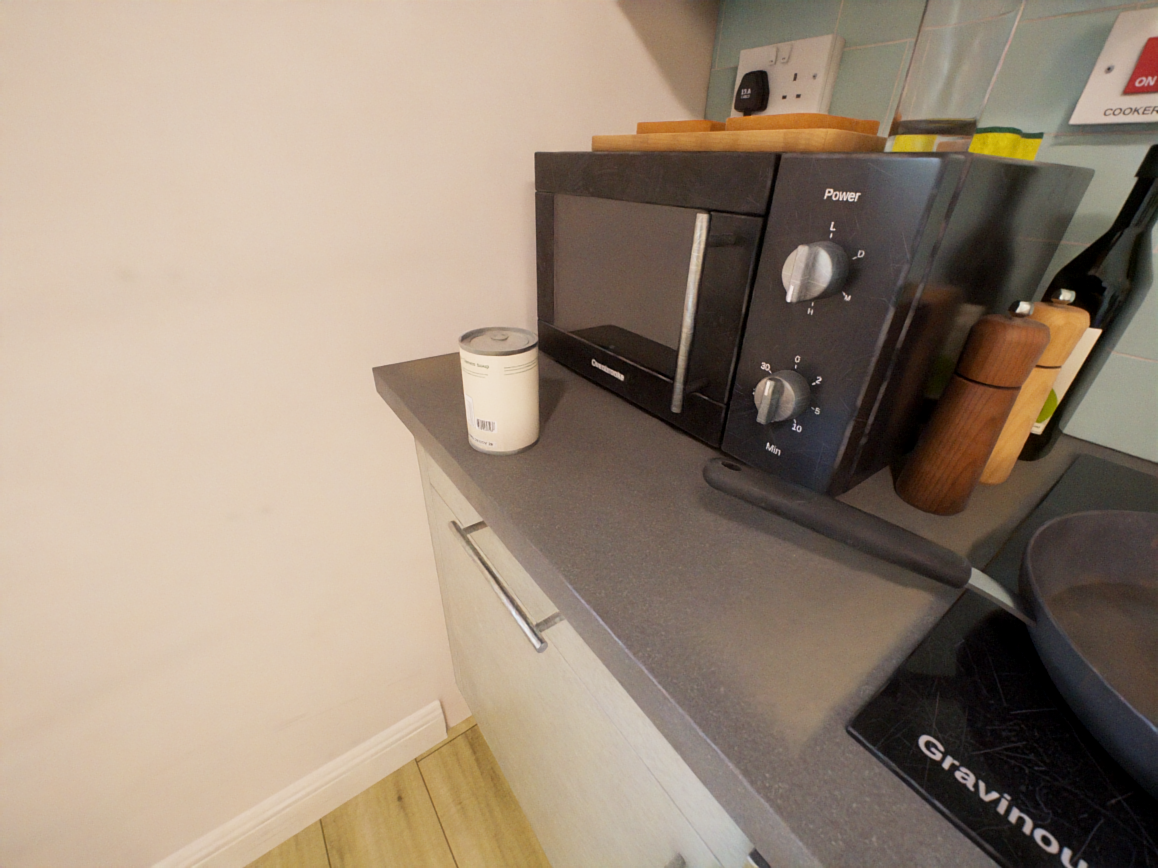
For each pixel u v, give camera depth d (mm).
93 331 483
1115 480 466
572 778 570
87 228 452
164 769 731
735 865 329
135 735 682
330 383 639
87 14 402
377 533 781
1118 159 473
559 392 612
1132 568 339
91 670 613
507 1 578
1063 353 396
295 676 802
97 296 474
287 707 819
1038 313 394
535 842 940
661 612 313
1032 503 437
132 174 454
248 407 593
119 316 490
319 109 515
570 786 585
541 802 725
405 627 904
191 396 554
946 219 305
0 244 425
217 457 596
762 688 269
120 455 538
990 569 351
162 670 666
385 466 739
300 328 591
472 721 1137
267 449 627
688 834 372
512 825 962
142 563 596
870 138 401
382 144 562
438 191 620
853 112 642
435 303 679
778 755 239
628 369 550
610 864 544
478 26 571
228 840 843
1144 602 323
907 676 273
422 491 799
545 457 474
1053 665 250
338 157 543
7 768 603
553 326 656
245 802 851
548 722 586
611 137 530
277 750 845
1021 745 242
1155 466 504
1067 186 423
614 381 578
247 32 460
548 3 605
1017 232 395
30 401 477
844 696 267
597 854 572
